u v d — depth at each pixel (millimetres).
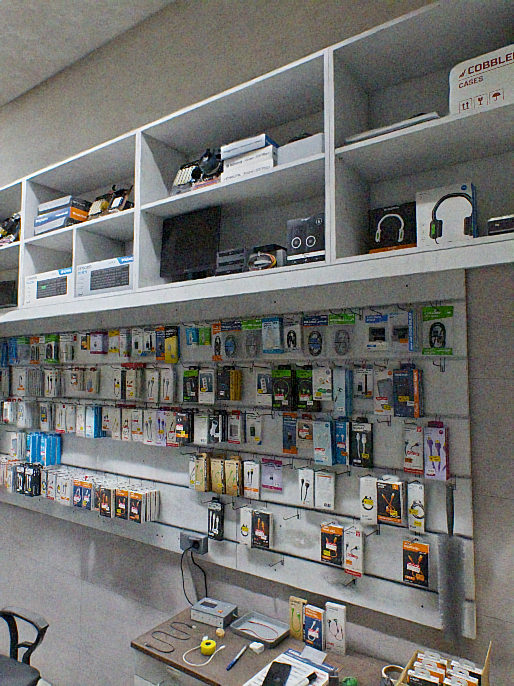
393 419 1748
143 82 2710
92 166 2563
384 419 1767
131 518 2333
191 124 2131
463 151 1597
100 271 2315
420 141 1528
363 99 1861
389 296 1784
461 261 1363
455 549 1531
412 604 1672
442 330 1650
